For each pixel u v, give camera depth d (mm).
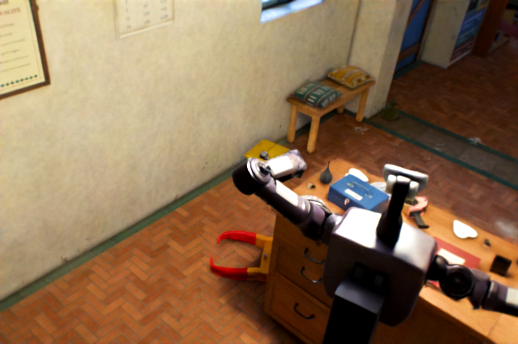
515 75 6455
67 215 3222
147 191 3698
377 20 4770
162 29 3137
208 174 4183
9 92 2553
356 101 5280
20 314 3061
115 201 3491
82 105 2937
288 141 4799
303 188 2732
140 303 3190
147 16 3003
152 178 3676
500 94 5991
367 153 4767
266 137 4615
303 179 4359
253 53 3926
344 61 5099
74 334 2981
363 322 1510
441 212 2671
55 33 2621
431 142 5018
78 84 2855
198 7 3282
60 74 2743
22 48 2514
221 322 3128
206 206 3971
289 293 2848
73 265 3389
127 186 3515
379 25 4777
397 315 1576
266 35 3951
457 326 2178
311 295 2730
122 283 3302
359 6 4831
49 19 2566
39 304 3126
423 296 2205
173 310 3168
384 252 1499
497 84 6202
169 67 3322
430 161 4748
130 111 3234
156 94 3340
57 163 2985
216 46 3573
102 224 3497
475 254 2442
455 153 4896
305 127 5042
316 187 2749
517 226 4108
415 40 6282
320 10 4366
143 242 3607
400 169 1468
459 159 4821
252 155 4077
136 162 3477
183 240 3655
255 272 3423
